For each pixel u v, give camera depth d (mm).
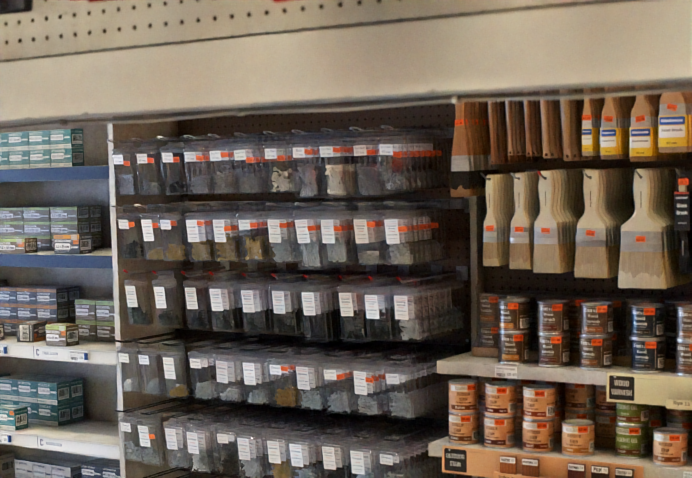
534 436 3400
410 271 3906
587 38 1429
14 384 4724
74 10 1867
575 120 3328
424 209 3857
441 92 1544
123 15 1815
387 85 1583
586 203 3302
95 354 4282
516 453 3412
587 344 3337
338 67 1621
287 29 1659
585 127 3279
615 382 3283
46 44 1905
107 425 4598
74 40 1873
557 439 3502
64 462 4755
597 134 3296
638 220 3215
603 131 3246
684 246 3161
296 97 1662
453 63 1528
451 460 3528
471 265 3742
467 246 3787
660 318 3239
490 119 3441
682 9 1363
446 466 3539
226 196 4279
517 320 3452
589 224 3303
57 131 4363
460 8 1516
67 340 4381
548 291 3618
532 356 3523
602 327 3319
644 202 3201
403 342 3877
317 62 1638
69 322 4635
